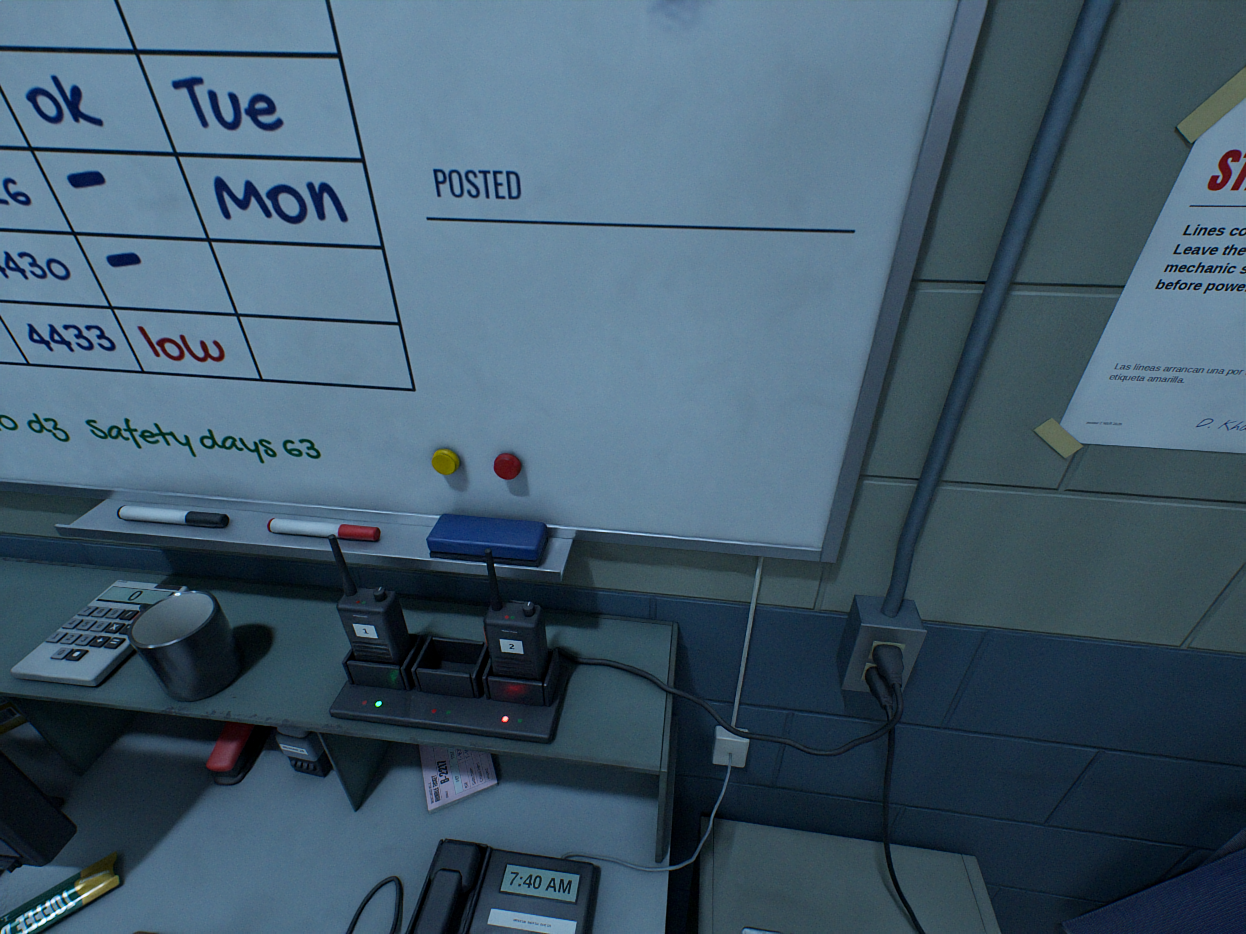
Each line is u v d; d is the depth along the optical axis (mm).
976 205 480
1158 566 644
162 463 727
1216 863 804
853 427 577
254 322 604
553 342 573
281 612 797
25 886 716
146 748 854
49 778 820
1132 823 894
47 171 547
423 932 619
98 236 575
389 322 584
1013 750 841
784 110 447
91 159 536
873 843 991
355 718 658
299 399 649
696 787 1002
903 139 447
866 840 995
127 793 802
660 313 544
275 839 753
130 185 544
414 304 570
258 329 608
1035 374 548
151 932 677
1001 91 439
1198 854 913
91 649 727
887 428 597
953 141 459
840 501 625
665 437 615
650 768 620
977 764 869
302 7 452
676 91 449
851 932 892
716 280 521
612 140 472
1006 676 764
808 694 834
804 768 931
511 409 621
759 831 1005
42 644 733
